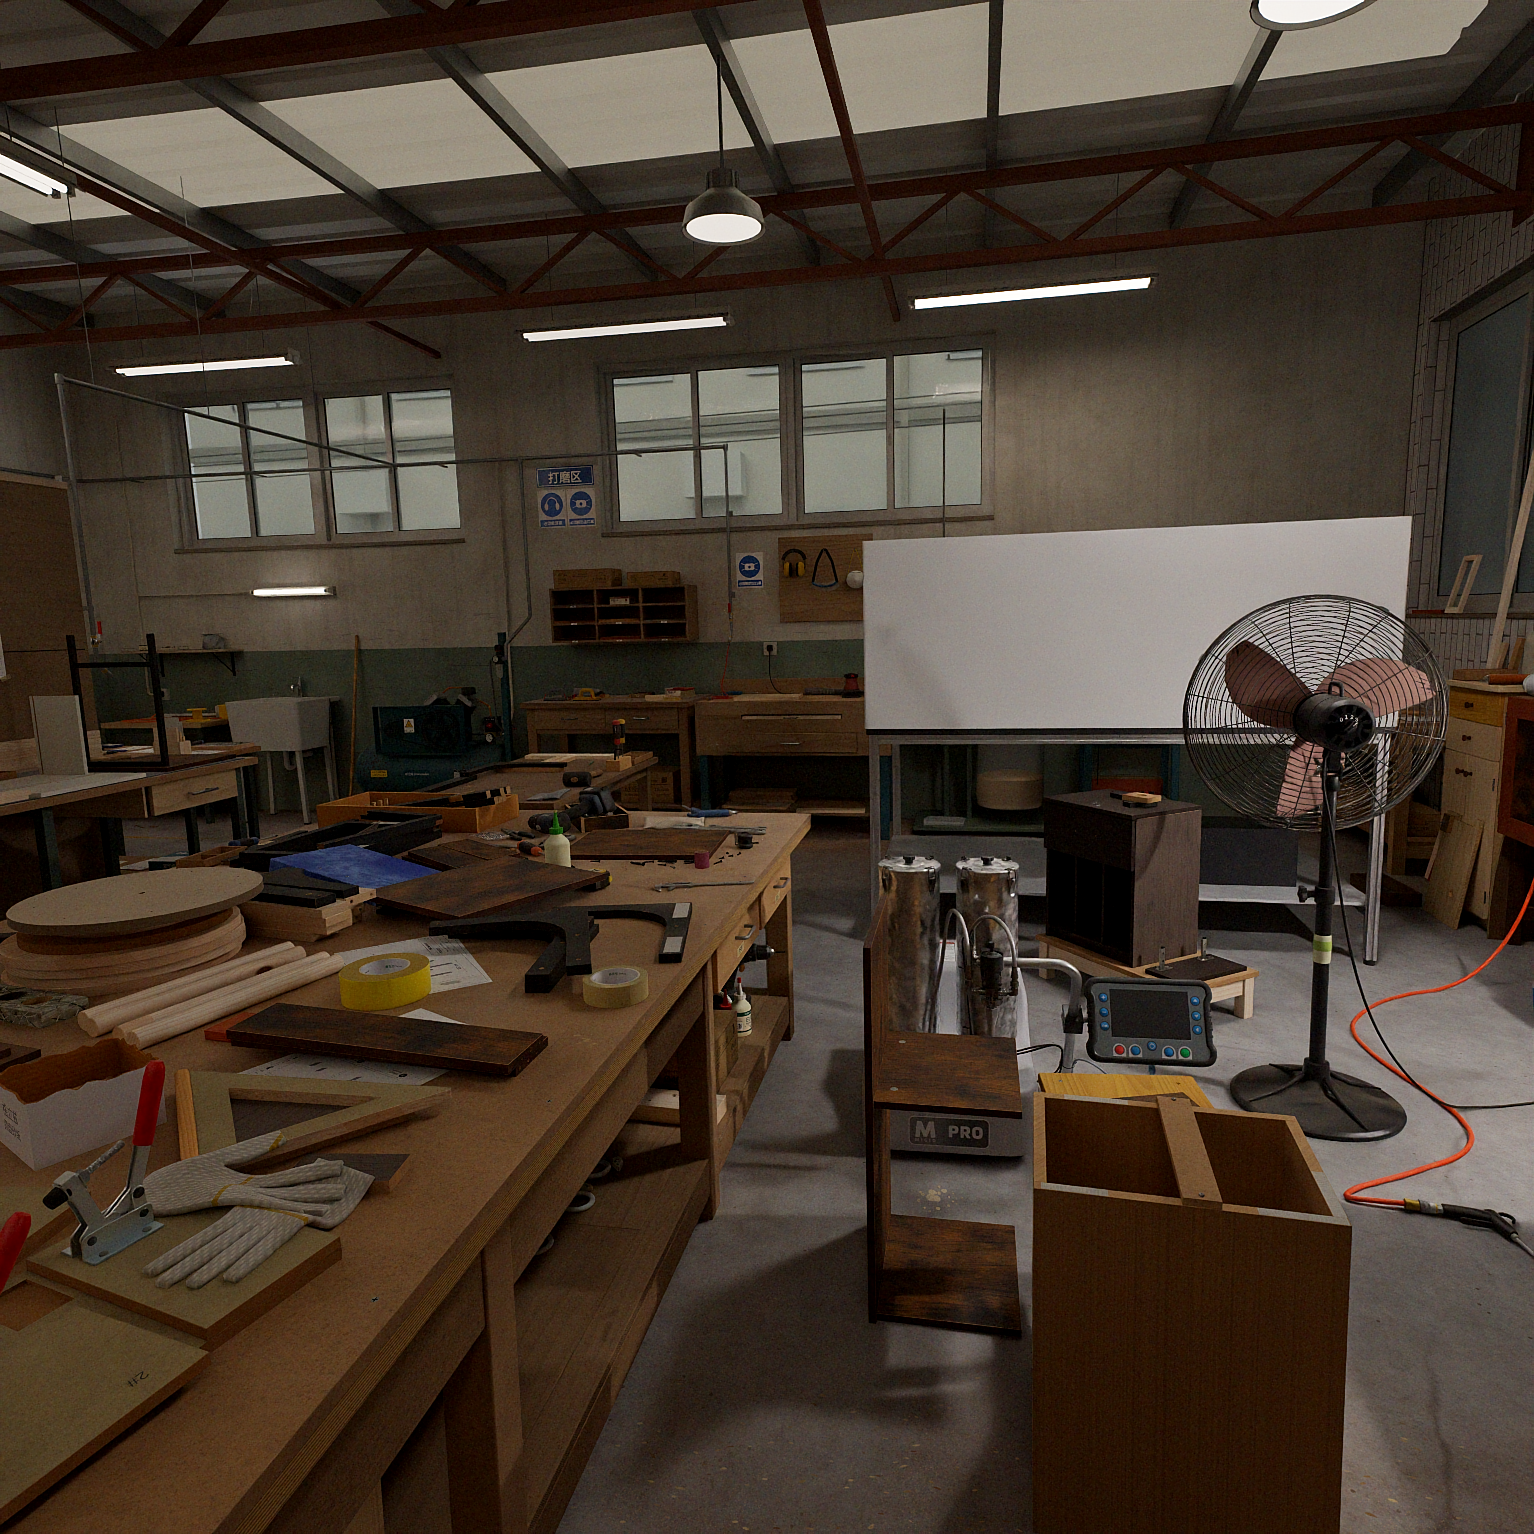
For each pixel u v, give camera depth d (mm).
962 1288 2029
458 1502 1296
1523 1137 2592
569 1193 1500
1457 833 4301
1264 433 6008
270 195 5414
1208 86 4543
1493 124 4669
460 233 5620
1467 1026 3264
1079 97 4593
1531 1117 2690
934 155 5106
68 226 5822
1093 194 5644
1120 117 4786
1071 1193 1426
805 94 4534
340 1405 866
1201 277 5953
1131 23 4062
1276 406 5975
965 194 5585
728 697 6445
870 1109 1894
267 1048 1494
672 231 6046
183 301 6806
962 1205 2336
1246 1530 1436
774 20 3938
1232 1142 1639
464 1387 1269
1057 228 6062
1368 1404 1746
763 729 6163
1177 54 4276
